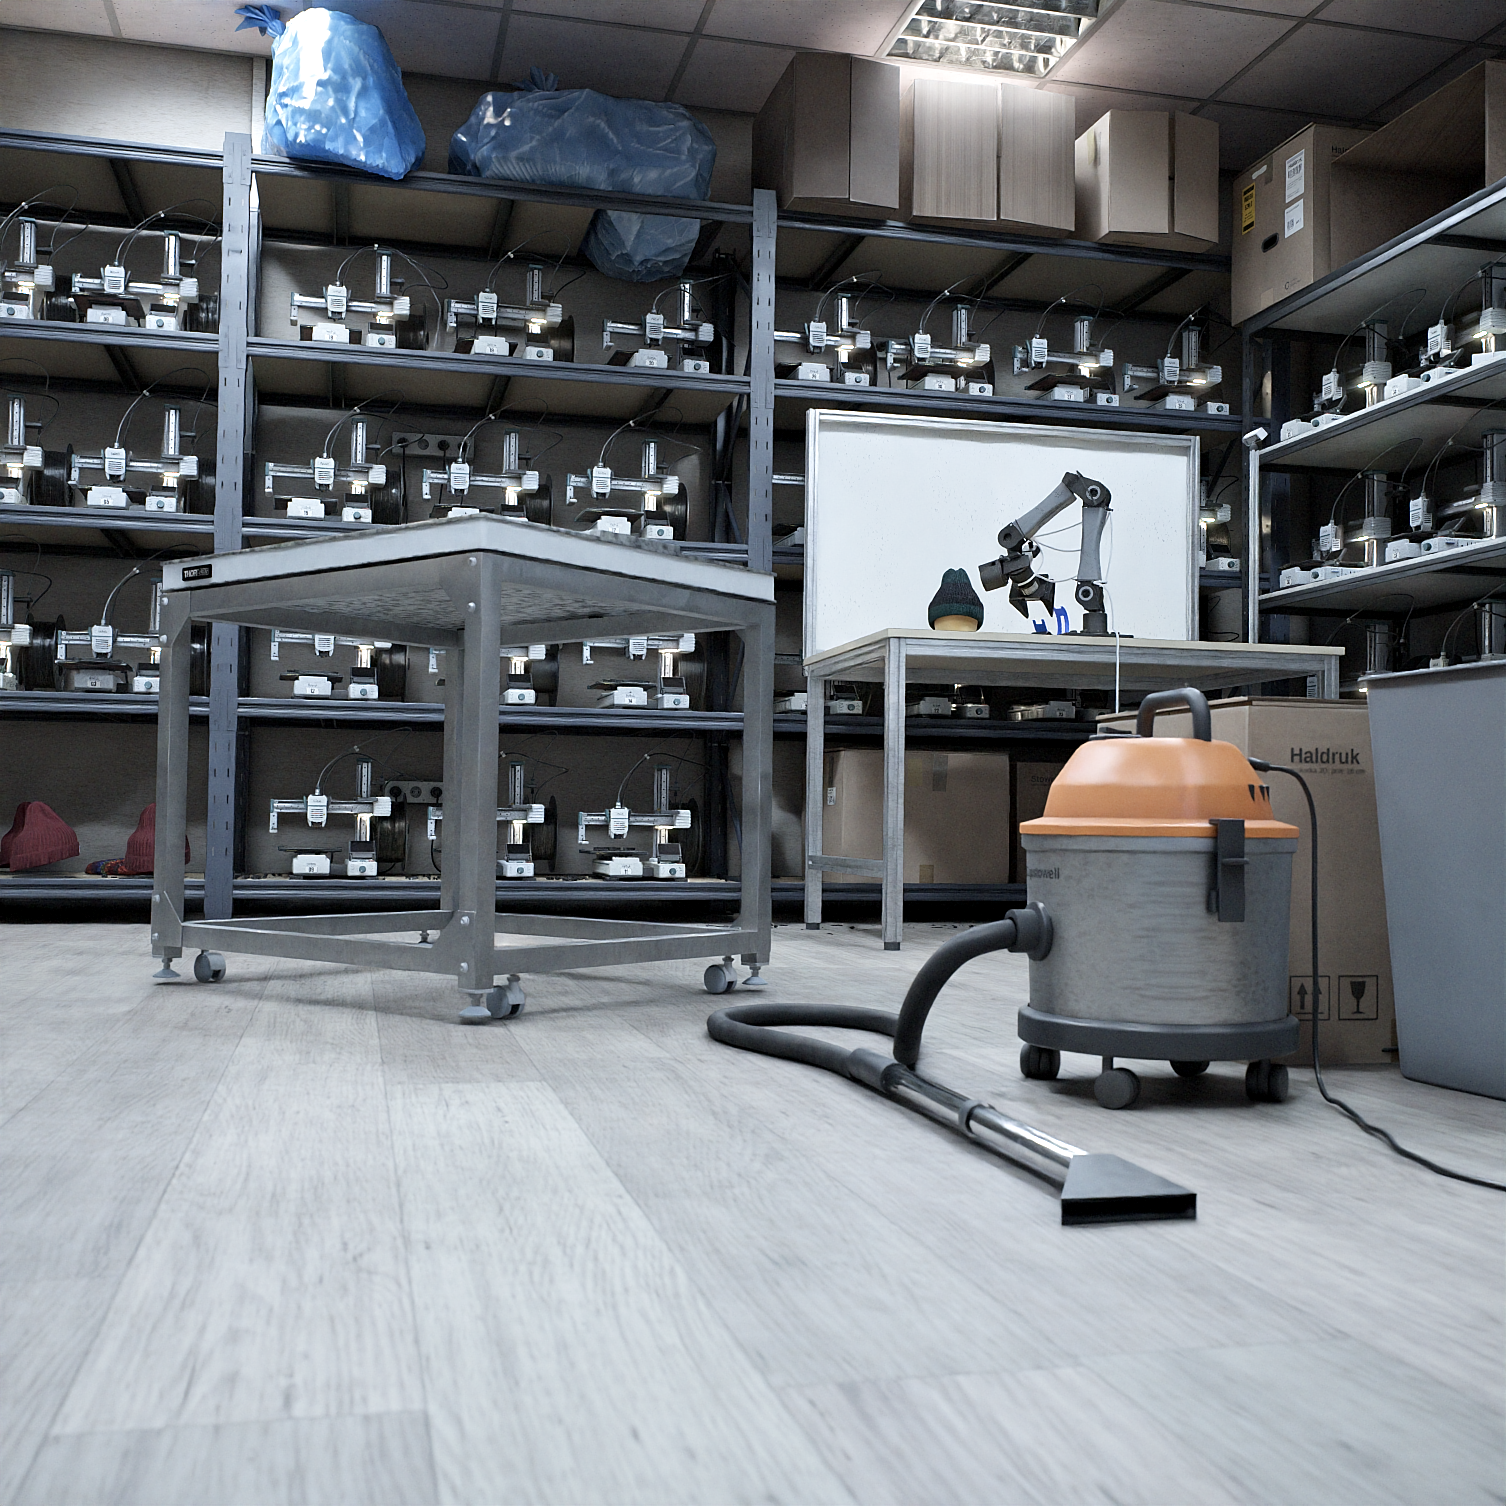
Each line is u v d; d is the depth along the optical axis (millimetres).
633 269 5282
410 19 5166
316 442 5443
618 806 5156
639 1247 1232
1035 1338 1027
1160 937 1861
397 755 5474
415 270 5537
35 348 4862
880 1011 2510
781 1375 952
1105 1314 1080
